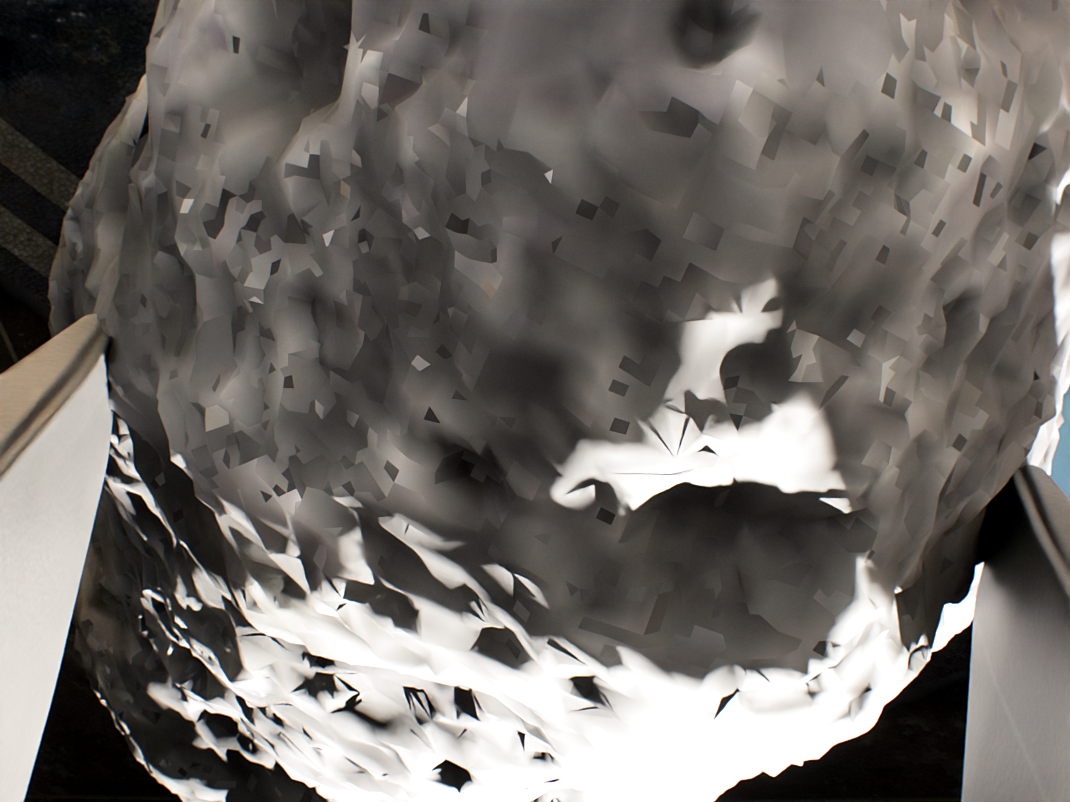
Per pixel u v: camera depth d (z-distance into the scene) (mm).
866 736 2186
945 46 151
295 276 163
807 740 176
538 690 175
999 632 184
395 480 161
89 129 1704
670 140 147
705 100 146
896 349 157
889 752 2202
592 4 150
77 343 182
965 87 153
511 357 153
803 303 151
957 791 2241
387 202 155
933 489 167
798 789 2261
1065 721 164
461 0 152
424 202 153
